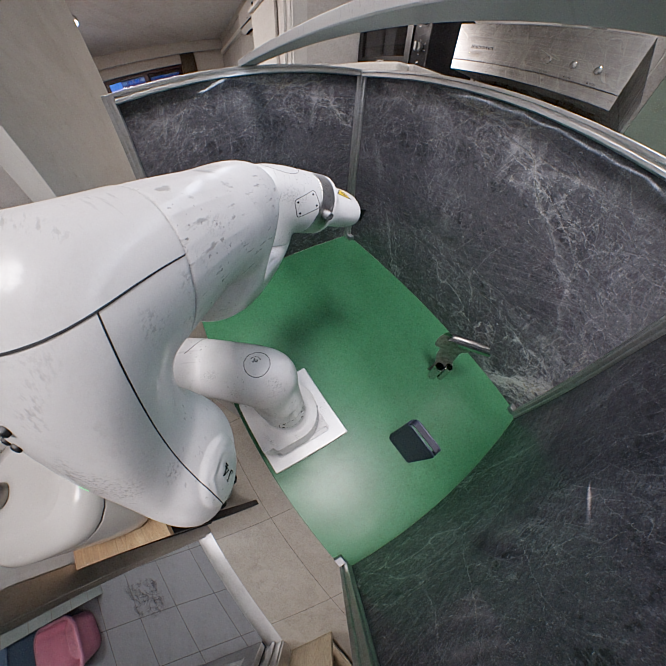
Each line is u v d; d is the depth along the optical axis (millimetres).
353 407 544
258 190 116
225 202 88
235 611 656
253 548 897
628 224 160
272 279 733
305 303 689
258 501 1053
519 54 220
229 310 162
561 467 201
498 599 103
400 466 476
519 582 105
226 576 769
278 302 687
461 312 595
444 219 490
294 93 350
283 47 156
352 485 451
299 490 438
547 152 210
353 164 604
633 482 91
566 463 198
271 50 165
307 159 535
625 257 182
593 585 60
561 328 345
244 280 151
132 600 550
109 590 541
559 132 175
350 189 685
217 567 790
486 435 512
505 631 73
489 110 238
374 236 752
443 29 311
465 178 378
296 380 296
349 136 528
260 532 956
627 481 97
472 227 437
